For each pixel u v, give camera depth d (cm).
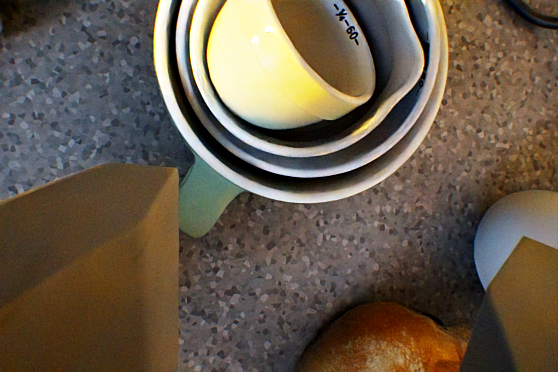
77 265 6.5
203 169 21.4
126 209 7.9
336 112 19.6
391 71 21.8
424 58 21.1
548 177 32.0
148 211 7.9
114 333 7.6
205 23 21.1
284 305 29.0
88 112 26.8
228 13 19.3
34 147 26.4
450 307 30.9
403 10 20.2
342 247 29.6
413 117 21.2
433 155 30.5
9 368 5.8
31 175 26.4
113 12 27.0
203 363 28.2
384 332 26.0
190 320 28.0
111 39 27.0
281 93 18.8
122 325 7.8
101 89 26.9
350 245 29.7
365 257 29.8
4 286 5.9
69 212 7.7
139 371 8.6
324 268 29.4
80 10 26.7
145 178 9.2
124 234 7.2
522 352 5.9
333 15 22.5
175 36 22.7
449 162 30.7
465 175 31.0
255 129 21.9
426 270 30.6
